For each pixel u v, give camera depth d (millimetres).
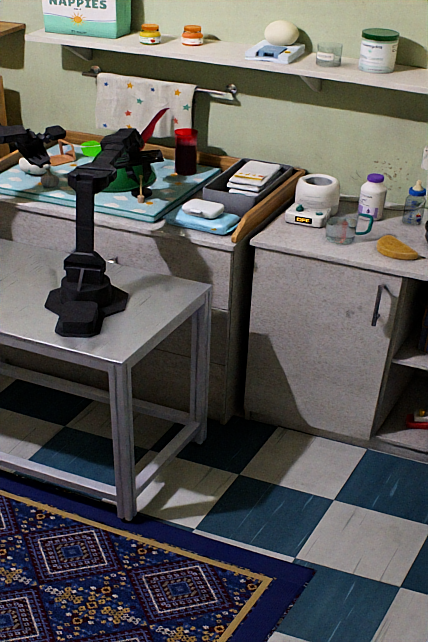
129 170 2853
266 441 3272
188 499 3016
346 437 3255
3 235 3147
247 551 2819
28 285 2777
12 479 3070
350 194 3145
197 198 3074
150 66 3123
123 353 2488
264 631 2556
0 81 3254
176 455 3050
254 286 2952
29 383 3530
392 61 2685
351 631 2563
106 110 3212
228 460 3183
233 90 3056
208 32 2962
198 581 2714
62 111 3379
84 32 2971
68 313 2559
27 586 2679
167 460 2994
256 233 2957
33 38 2990
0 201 3039
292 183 3061
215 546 2835
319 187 2885
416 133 2913
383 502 3017
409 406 3325
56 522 2908
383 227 2925
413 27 2698
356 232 2823
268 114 3072
